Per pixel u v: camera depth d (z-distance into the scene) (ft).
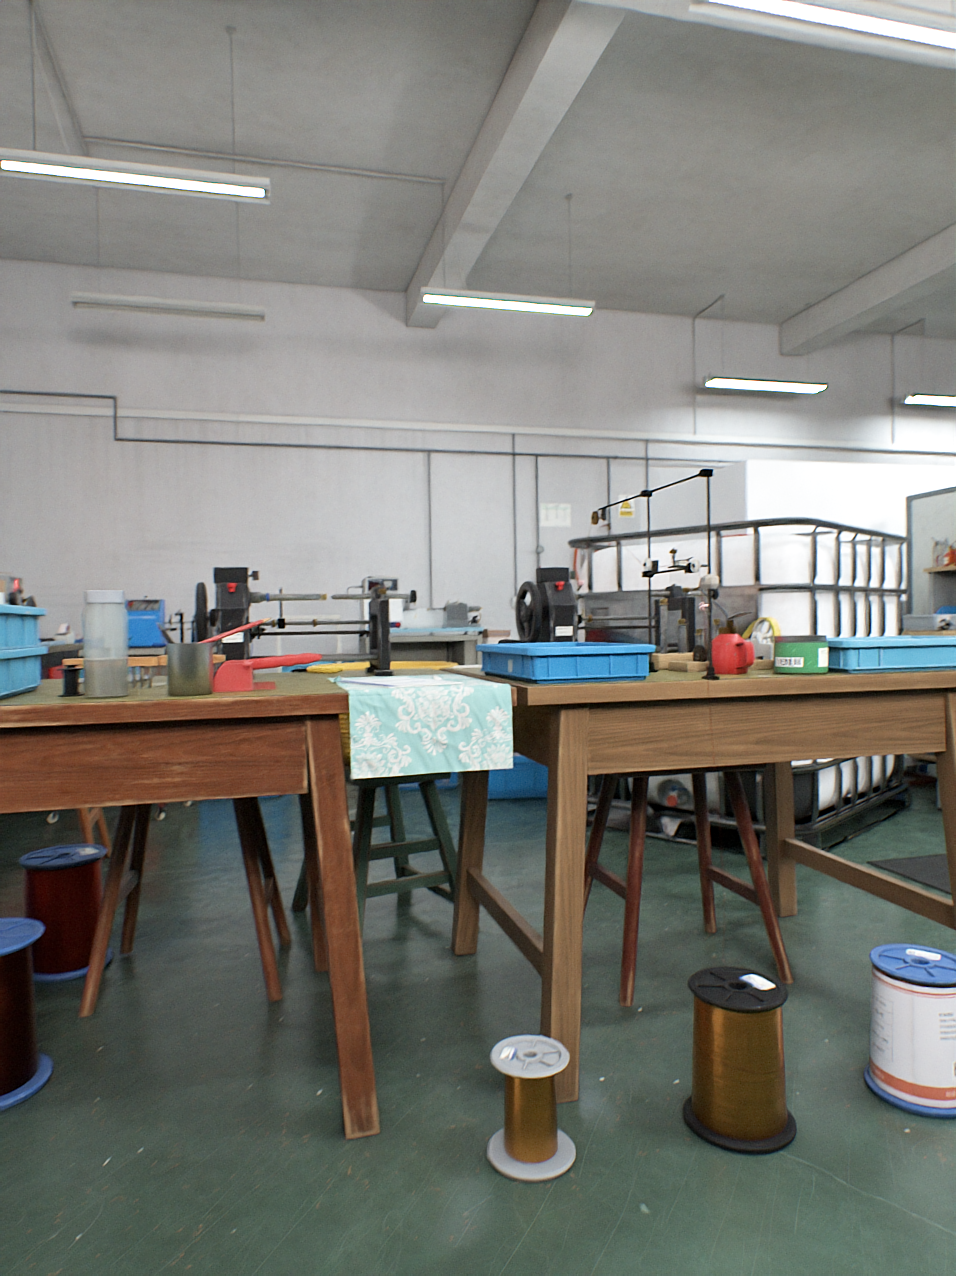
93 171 13.094
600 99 15.467
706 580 5.012
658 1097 4.810
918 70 14.799
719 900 8.184
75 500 22.124
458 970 6.628
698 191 18.835
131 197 18.679
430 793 7.499
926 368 28.842
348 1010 4.498
